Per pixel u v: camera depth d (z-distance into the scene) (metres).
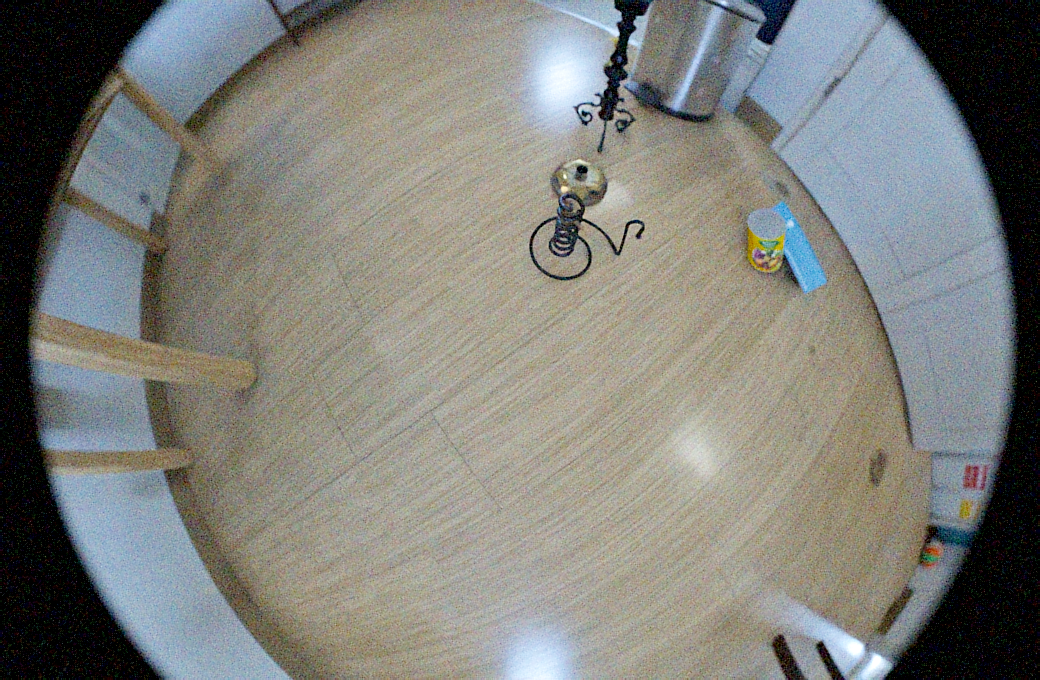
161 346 0.247
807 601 0.337
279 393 0.475
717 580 0.387
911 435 0.381
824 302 0.471
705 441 0.440
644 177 0.525
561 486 0.438
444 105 0.579
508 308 0.487
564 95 0.574
